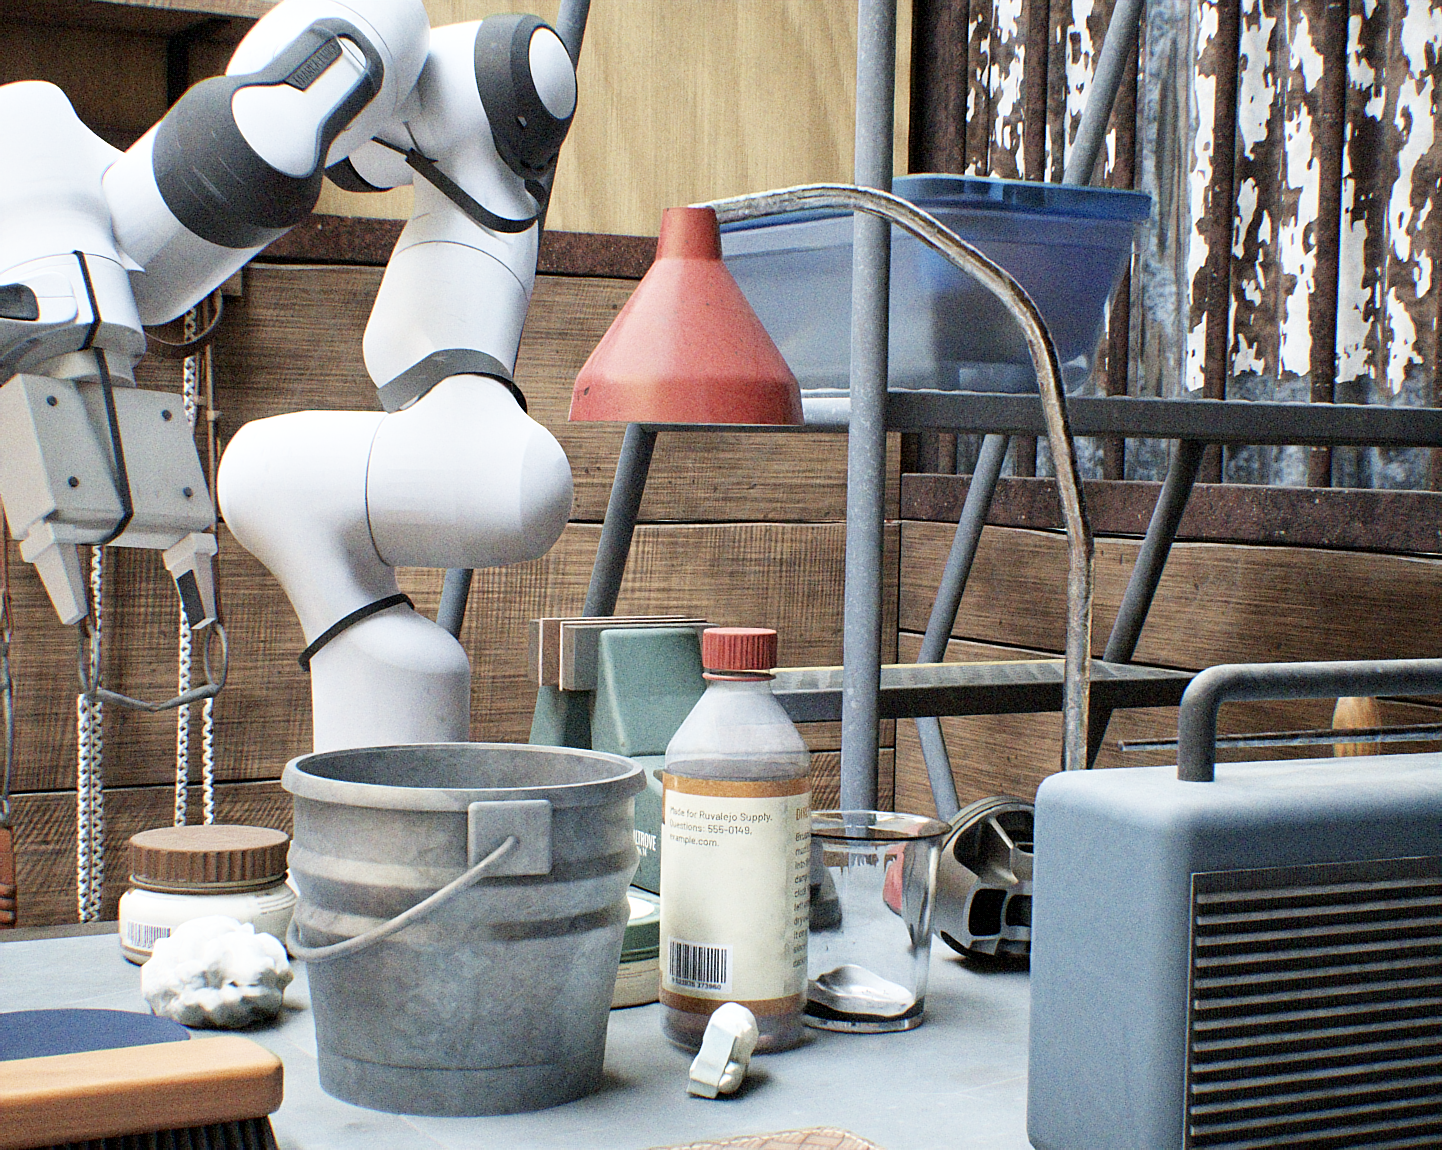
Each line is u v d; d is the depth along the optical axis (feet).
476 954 3.163
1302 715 7.766
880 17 5.539
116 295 4.547
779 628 9.570
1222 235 8.184
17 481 4.366
